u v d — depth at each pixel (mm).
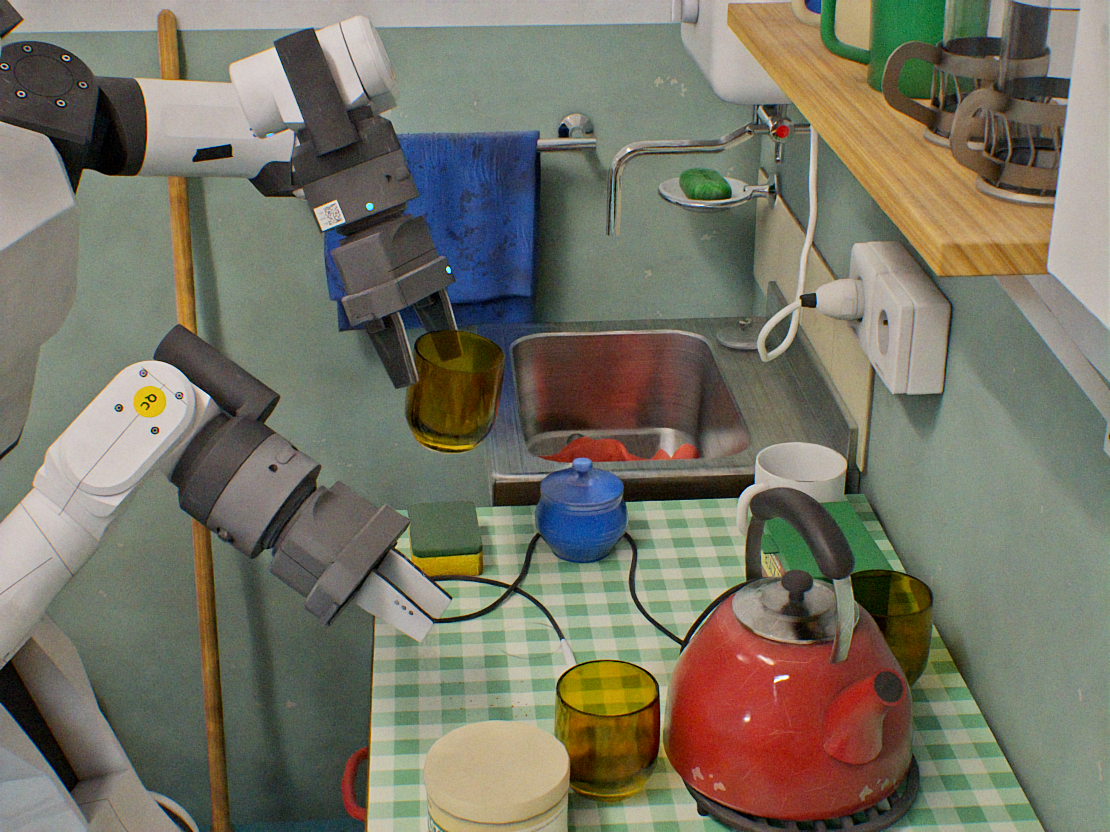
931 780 1293
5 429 1414
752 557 1297
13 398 1412
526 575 1576
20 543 1222
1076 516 1170
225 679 2494
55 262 1389
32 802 1495
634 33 2150
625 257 2273
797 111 2002
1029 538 1264
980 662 1388
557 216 2242
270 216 2210
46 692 1562
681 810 1259
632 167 2223
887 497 1657
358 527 1271
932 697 1395
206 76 2129
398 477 2381
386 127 1378
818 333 1902
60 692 1558
